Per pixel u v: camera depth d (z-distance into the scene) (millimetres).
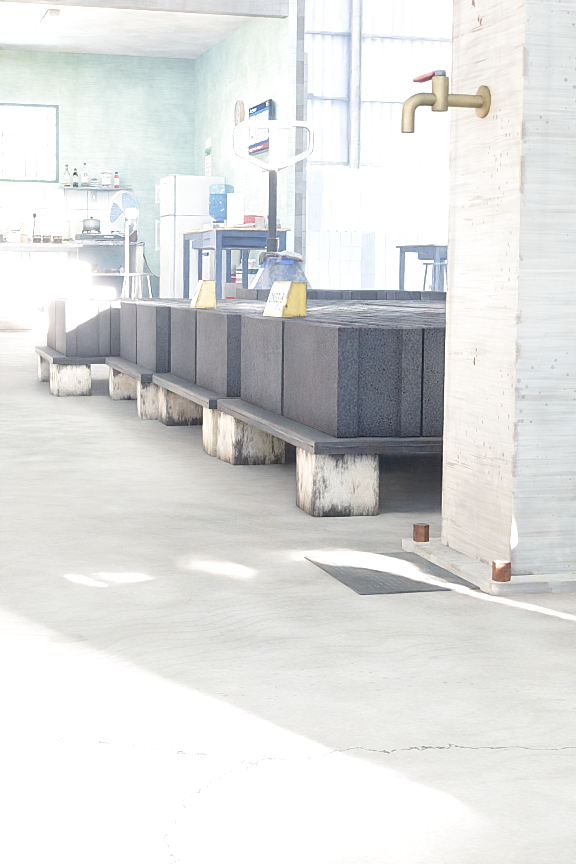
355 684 1462
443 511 2164
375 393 2518
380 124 28474
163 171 17401
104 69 17097
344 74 28153
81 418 4199
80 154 17122
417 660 1558
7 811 1104
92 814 1099
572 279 1917
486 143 1989
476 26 2015
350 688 1448
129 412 4404
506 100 1923
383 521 2457
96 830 1068
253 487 2842
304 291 3081
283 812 1108
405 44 28418
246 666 1526
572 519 1952
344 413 2500
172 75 17316
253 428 3179
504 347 1942
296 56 13417
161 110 17322
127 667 1516
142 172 17336
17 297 11881
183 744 1267
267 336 3004
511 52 1905
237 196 11951
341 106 28230
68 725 1318
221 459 3258
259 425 2872
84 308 4991
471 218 2044
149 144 17325
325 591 1898
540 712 1374
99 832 1064
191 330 3780
